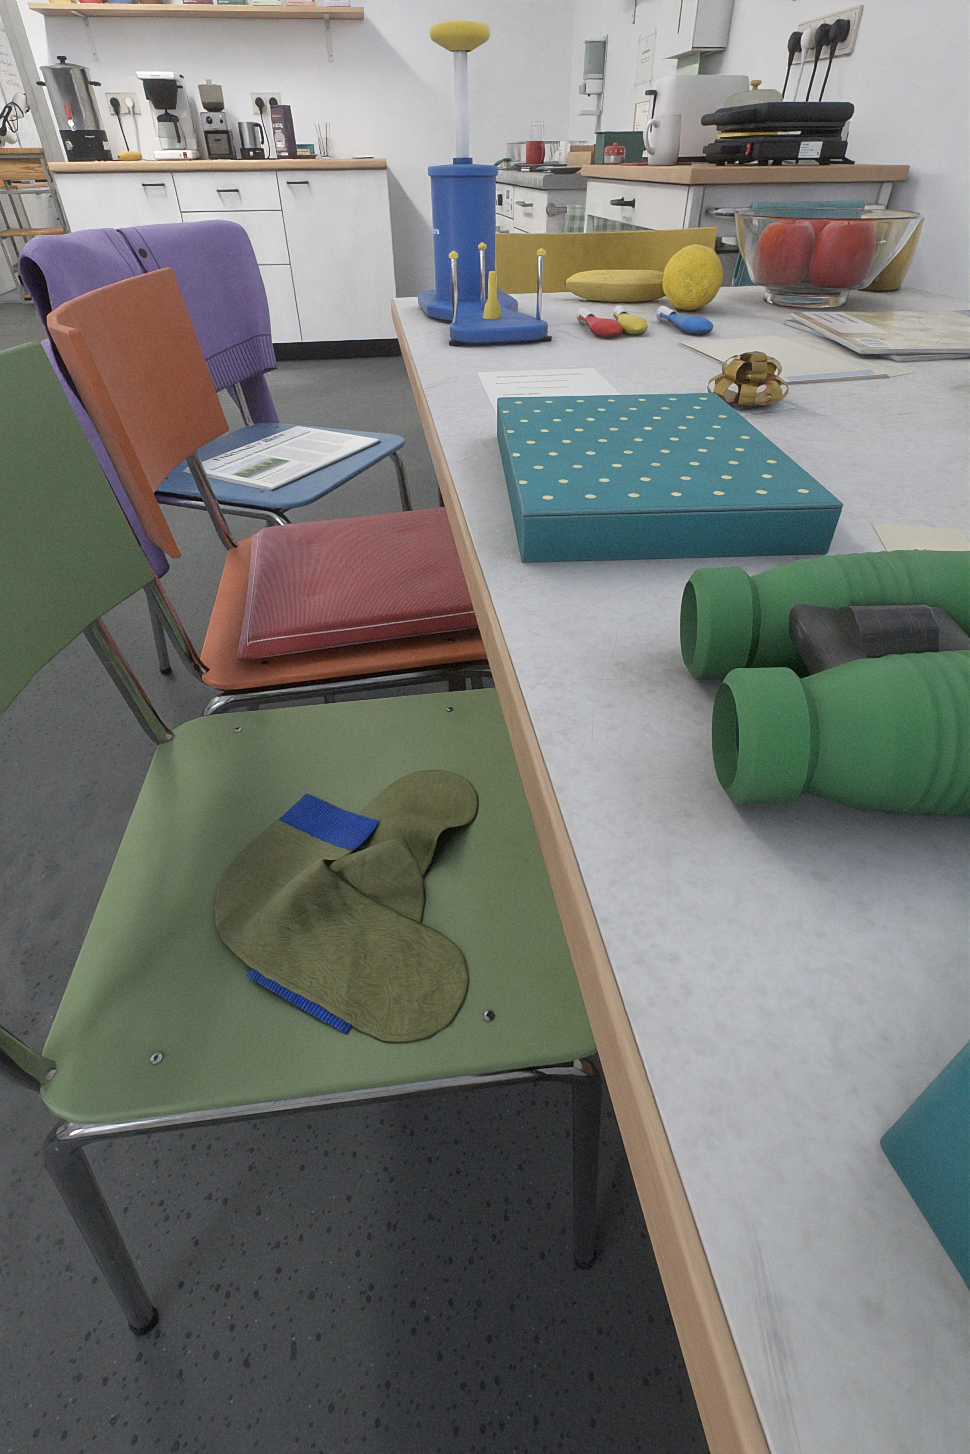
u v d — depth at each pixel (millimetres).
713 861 204
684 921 188
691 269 870
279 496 1197
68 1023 477
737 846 208
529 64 3697
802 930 185
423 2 3493
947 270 1480
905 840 209
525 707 262
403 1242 747
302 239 3636
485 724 711
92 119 3326
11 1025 938
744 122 1540
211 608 1807
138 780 1307
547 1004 476
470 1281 720
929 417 543
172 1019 477
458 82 789
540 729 251
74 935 1047
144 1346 683
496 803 624
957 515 396
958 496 418
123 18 3375
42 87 3478
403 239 4093
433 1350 679
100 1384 662
